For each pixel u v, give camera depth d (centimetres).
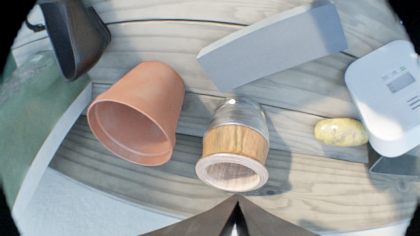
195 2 17.4
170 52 22.5
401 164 24.1
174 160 29.9
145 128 27.5
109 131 23.9
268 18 16.9
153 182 27.2
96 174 27.0
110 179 26.7
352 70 17.2
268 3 16.1
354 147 28.2
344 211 24.2
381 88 13.1
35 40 22.5
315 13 13.4
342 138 23.0
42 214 22.3
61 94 21.9
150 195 25.8
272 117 27.4
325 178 28.4
